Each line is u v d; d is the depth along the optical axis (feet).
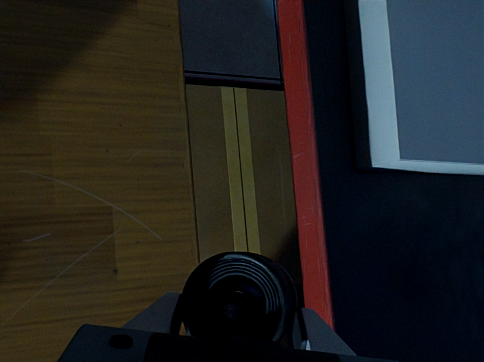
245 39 5.039
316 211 1.670
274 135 3.450
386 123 1.784
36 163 1.331
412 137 1.780
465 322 2.053
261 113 3.422
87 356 0.587
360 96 1.866
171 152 1.500
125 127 1.446
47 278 1.316
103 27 1.446
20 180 1.310
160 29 1.522
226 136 3.286
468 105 1.924
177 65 1.535
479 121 1.943
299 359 0.542
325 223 1.796
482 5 2.017
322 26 1.876
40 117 1.347
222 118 3.288
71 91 1.389
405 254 1.947
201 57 4.805
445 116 1.863
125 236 1.416
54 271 1.325
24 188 1.312
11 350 1.263
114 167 1.421
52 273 1.322
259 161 3.379
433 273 2.001
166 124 1.501
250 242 3.288
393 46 1.785
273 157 3.430
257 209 3.337
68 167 1.366
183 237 1.491
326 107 1.848
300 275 3.434
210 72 4.837
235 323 0.809
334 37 1.896
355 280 1.830
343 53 1.908
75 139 1.381
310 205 1.705
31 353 1.282
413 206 1.989
